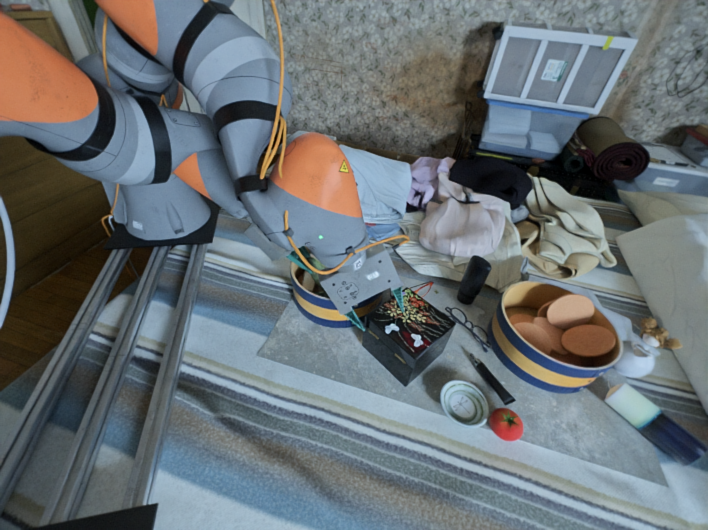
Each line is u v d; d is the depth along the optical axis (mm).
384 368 708
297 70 2618
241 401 633
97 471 532
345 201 450
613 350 688
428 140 2662
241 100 417
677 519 535
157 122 479
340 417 623
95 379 641
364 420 621
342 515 508
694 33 1862
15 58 300
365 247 495
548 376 666
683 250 951
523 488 553
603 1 1887
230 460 554
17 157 1459
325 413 626
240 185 438
